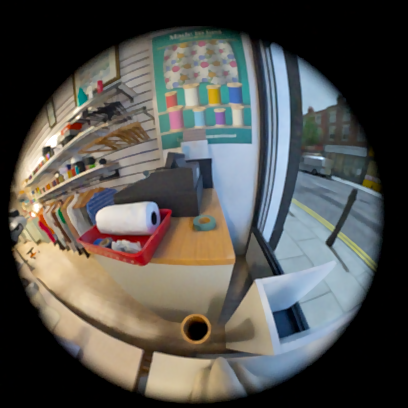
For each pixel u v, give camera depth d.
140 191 0.360
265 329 0.155
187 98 0.613
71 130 0.662
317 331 0.100
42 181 1.124
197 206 0.364
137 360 0.131
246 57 0.379
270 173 0.834
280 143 0.714
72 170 0.838
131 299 0.922
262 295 0.215
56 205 0.914
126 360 0.125
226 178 0.922
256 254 0.987
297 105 0.513
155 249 0.252
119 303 0.862
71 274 1.079
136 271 0.296
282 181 0.875
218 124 0.706
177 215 0.389
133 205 0.279
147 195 0.360
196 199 0.352
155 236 0.248
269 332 0.138
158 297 0.399
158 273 0.284
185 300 0.385
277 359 0.118
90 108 0.523
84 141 0.802
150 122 0.807
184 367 0.139
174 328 0.698
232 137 0.747
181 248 0.264
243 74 0.468
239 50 0.349
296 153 0.726
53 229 1.085
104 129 0.751
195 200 0.354
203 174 0.661
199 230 0.320
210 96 0.596
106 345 0.145
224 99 0.599
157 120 0.709
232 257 0.225
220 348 0.532
